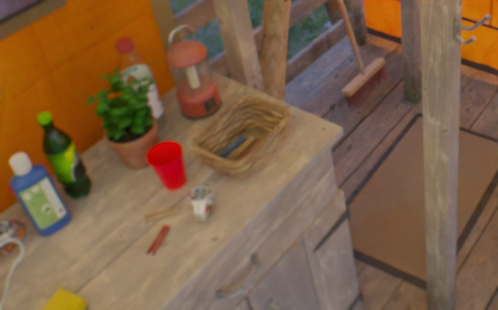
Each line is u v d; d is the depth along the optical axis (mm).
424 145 1451
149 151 1224
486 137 2631
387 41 3261
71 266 1071
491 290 1997
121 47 1275
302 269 1460
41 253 1091
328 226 1523
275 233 1313
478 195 2345
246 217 1197
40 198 1085
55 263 1074
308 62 2871
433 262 1696
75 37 1354
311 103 2824
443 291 1751
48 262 1074
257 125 1413
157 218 1178
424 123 1411
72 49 1354
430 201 1554
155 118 1306
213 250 1125
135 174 1284
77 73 1383
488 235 2194
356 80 2805
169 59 1359
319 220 1474
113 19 1440
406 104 2824
